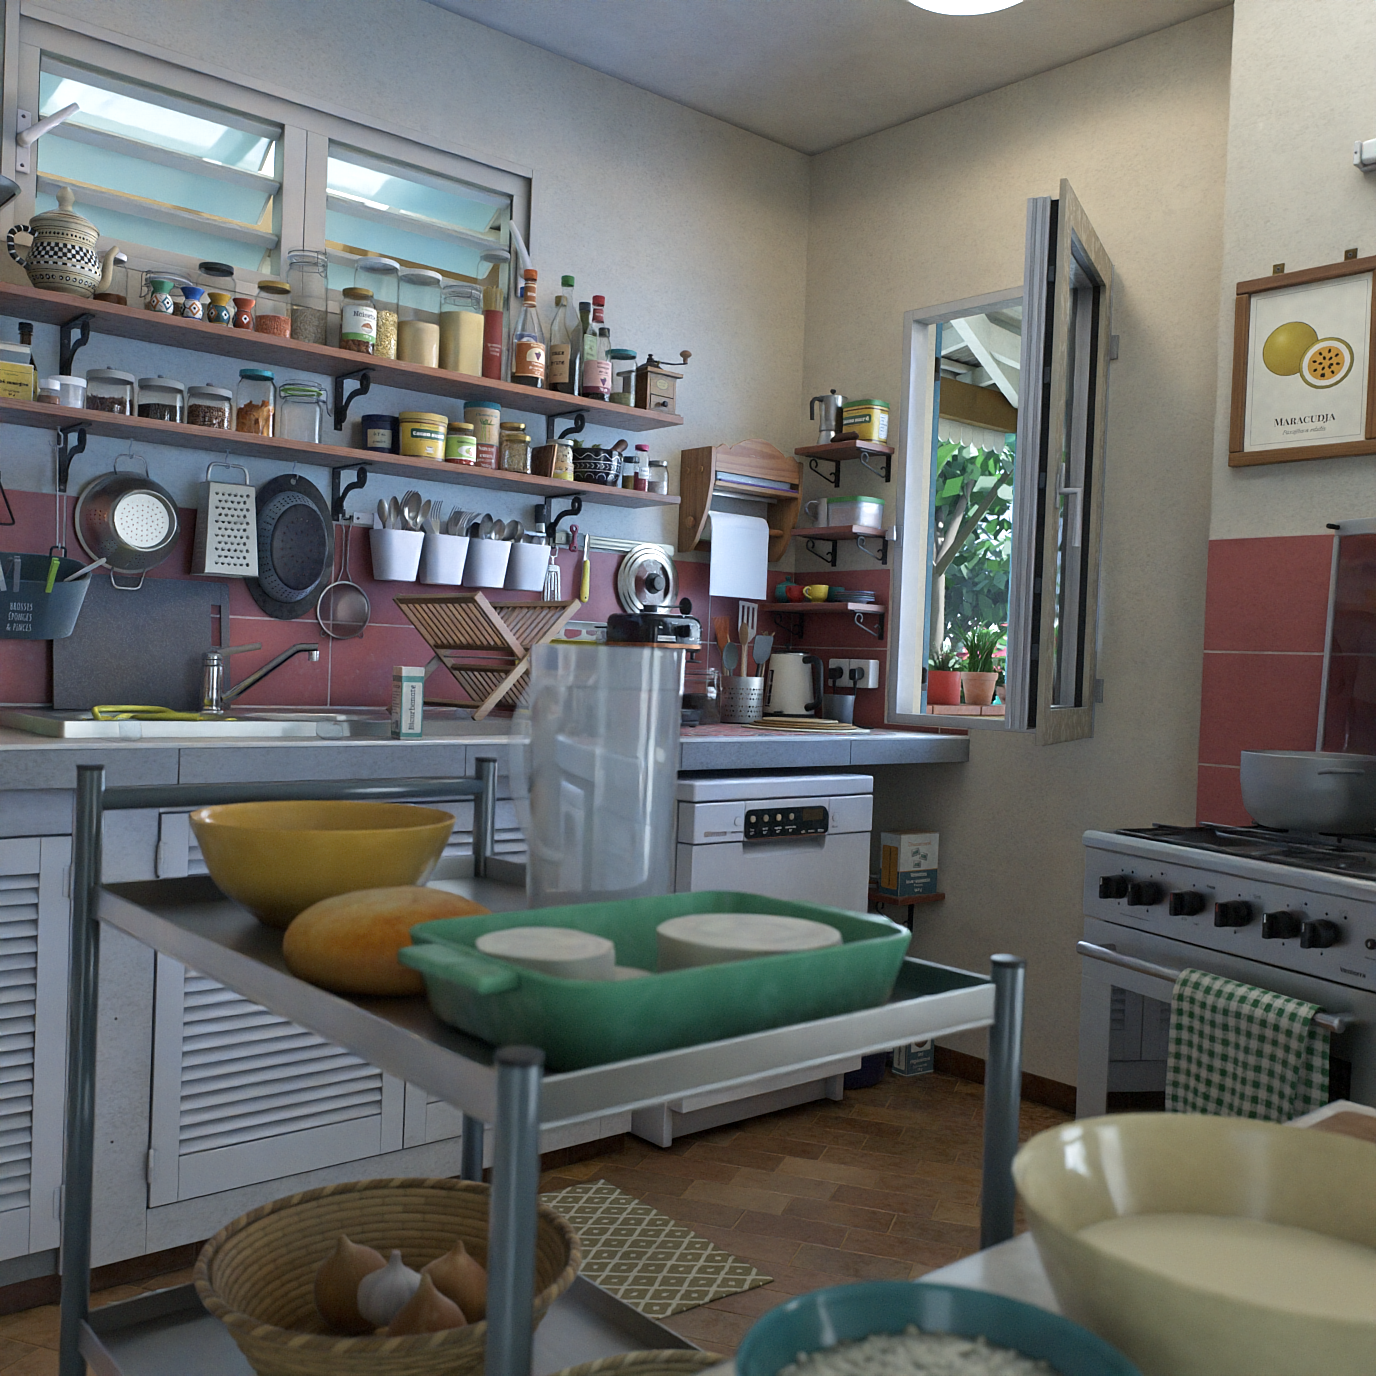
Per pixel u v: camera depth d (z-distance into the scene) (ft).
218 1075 7.831
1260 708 8.803
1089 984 7.418
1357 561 8.352
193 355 9.614
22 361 8.491
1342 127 8.496
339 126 10.317
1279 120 8.804
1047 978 11.365
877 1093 11.519
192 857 7.643
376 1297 3.472
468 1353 3.196
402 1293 3.487
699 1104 9.863
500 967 2.346
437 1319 3.358
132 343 9.334
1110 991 7.271
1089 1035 7.408
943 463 40.148
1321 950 6.066
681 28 10.994
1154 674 10.663
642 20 10.883
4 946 7.026
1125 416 10.894
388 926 2.804
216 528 9.439
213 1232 7.825
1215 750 9.033
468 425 10.448
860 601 12.630
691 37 11.144
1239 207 9.001
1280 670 8.707
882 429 12.633
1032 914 11.488
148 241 9.706
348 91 10.312
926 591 13.242
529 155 11.414
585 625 11.927
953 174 12.257
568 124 11.664
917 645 13.008
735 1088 10.099
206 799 3.753
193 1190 7.719
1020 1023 2.810
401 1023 2.596
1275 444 8.755
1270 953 6.318
